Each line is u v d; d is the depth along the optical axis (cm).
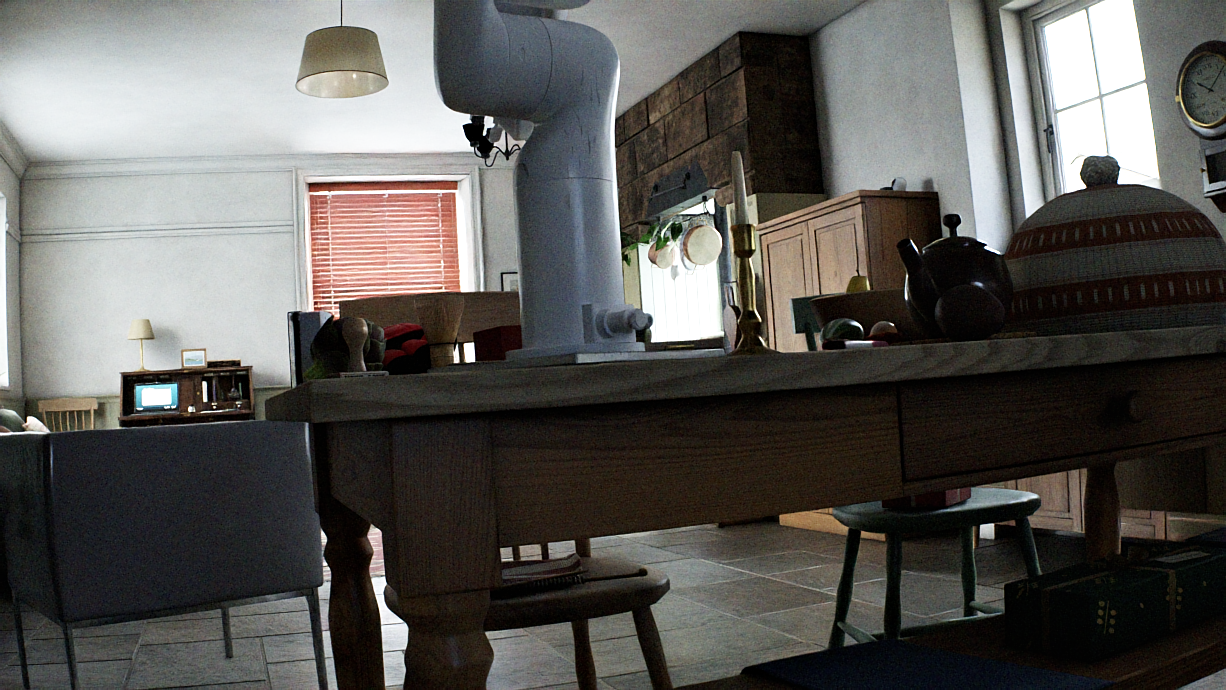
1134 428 113.6
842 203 484.4
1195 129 343.5
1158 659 90.1
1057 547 401.1
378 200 850.2
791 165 592.9
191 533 240.6
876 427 101.0
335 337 127.5
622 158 762.1
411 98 674.8
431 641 84.4
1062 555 382.9
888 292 144.4
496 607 146.2
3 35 469.8
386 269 849.7
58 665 294.5
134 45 515.7
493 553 85.2
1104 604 93.6
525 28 93.0
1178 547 109.8
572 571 170.4
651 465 92.5
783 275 540.9
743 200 148.6
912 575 379.3
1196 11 346.9
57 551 218.1
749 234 147.8
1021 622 101.1
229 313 775.4
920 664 99.8
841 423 99.6
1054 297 124.8
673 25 572.9
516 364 89.1
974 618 228.0
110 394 736.3
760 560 445.0
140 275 752.7
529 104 94.9
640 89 696.6
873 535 472.1
